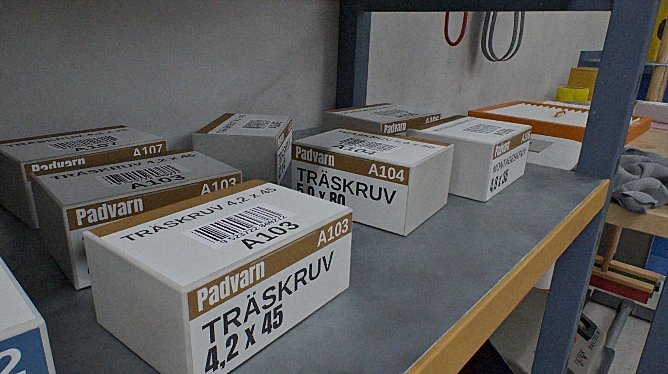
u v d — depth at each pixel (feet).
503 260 1.073
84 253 0.875
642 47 1.601
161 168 1.072
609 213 2.069
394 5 2.285
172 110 1.861
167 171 1.051
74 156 1.169
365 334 0.790
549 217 1.345
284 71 2.273
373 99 2.908
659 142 3.393
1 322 0.427
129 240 0.706
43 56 1.469
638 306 6.257
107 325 0.764
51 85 1.507
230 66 2.023
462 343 0.842
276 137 1.437
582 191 1.591
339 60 2.532
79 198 0.869
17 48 1.411
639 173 2.137
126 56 1.668
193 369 0.624
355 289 0.928
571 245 1.915
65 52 1.514
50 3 1.448
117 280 0.693
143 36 1.698
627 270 6.892
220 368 0.668
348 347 0.755
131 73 1.697
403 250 1.104
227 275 0.636
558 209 1.412
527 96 5.156
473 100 4.072
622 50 1.641
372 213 1.215
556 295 2.006
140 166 1.081
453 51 3.565
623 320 5.898
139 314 0.674
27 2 1.402
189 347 0.610
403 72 3.096
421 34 3.152
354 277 0.973
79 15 1.519
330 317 0.833
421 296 0.912
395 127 1.720
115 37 1.623
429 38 3.245
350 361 0.723
